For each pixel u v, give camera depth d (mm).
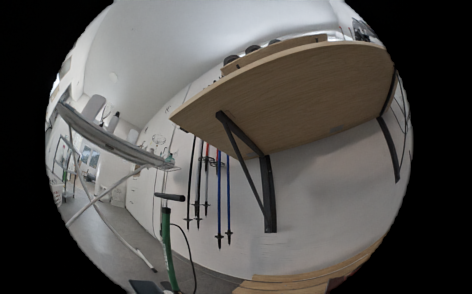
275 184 502
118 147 483
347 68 132
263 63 185
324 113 295
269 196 463
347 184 291
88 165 3331
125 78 1515
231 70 890
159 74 1683
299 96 251
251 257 362
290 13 675
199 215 595
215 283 264
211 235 537
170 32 1009
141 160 624
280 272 235
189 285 206
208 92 251
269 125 367
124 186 2178
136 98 2073
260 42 1273
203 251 497
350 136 350
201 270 403
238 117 333
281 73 200
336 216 260
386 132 161
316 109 284
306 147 486
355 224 165
